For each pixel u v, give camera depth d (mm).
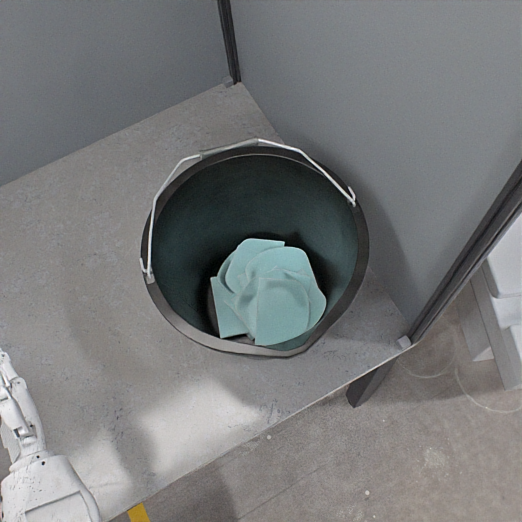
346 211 791
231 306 963
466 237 636
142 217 1103
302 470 1555
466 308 1630
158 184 1133
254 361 964
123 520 1535
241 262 986
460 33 476
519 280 1187
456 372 1636
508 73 446
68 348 1000
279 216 955
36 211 1128
